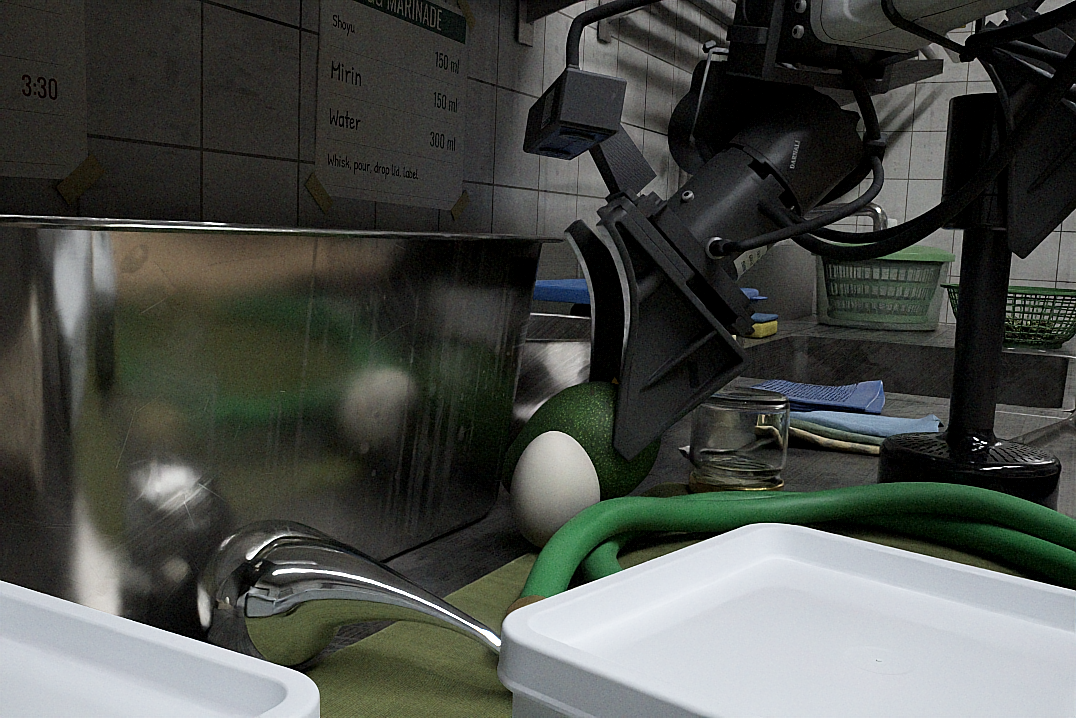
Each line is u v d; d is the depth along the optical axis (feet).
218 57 2.363
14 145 1.933
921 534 1.754
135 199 2.194
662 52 4.726
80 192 2.067
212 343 1.120
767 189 1.735
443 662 1.181
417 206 3.115
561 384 2.219
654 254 1.613
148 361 1.046
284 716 0.531
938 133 7.086
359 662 1.170
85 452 1.014
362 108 2.835
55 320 0.975
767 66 1.693
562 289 3.035
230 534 1.139
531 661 0.636
